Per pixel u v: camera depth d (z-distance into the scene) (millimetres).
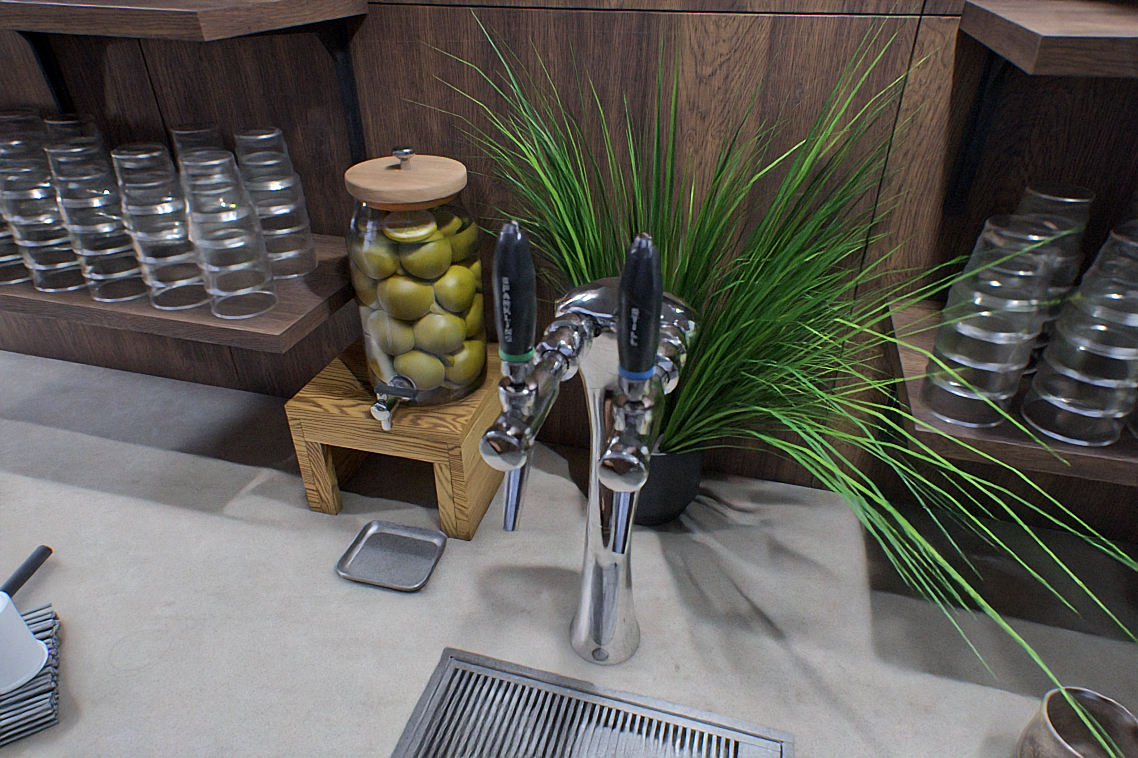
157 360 1274
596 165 803
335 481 968
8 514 990
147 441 1130
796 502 1007
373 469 1069
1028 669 782
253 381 1236
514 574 894
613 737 746
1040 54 473
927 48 728
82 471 1068
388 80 898
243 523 972
